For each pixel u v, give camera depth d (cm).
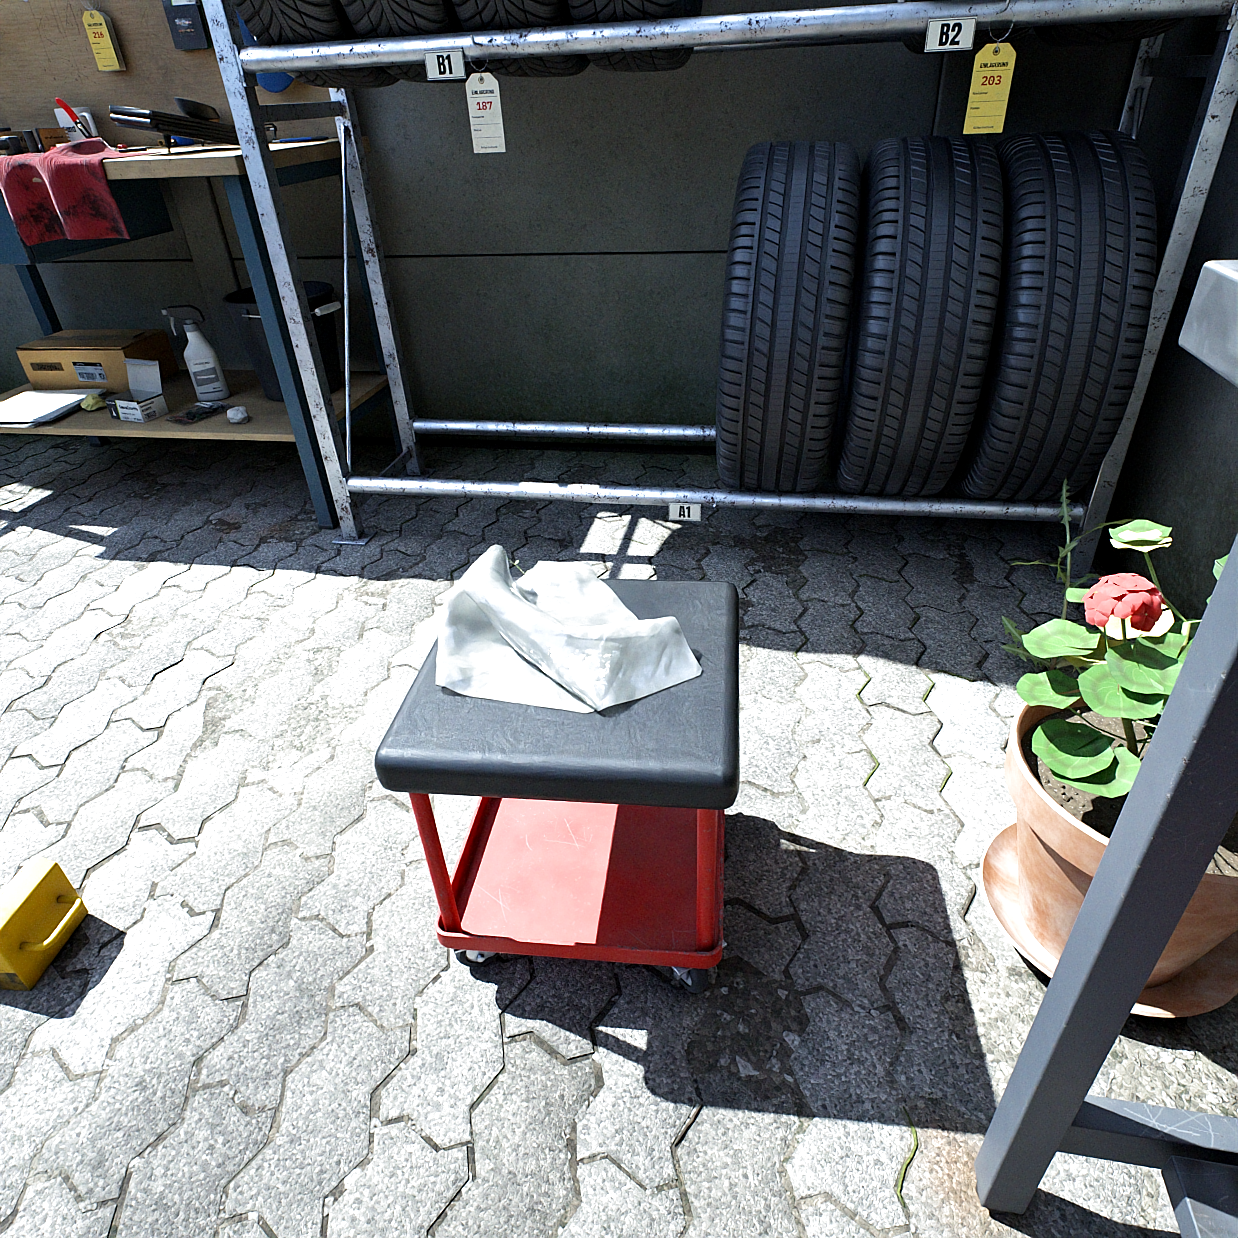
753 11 183.8
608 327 228.8
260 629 171.8
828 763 130.8
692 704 82.5
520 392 244.4
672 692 84.3
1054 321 136.0
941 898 108.6
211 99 207.8
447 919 94.3
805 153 150.2
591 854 106.6
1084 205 134.6
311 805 128.1
